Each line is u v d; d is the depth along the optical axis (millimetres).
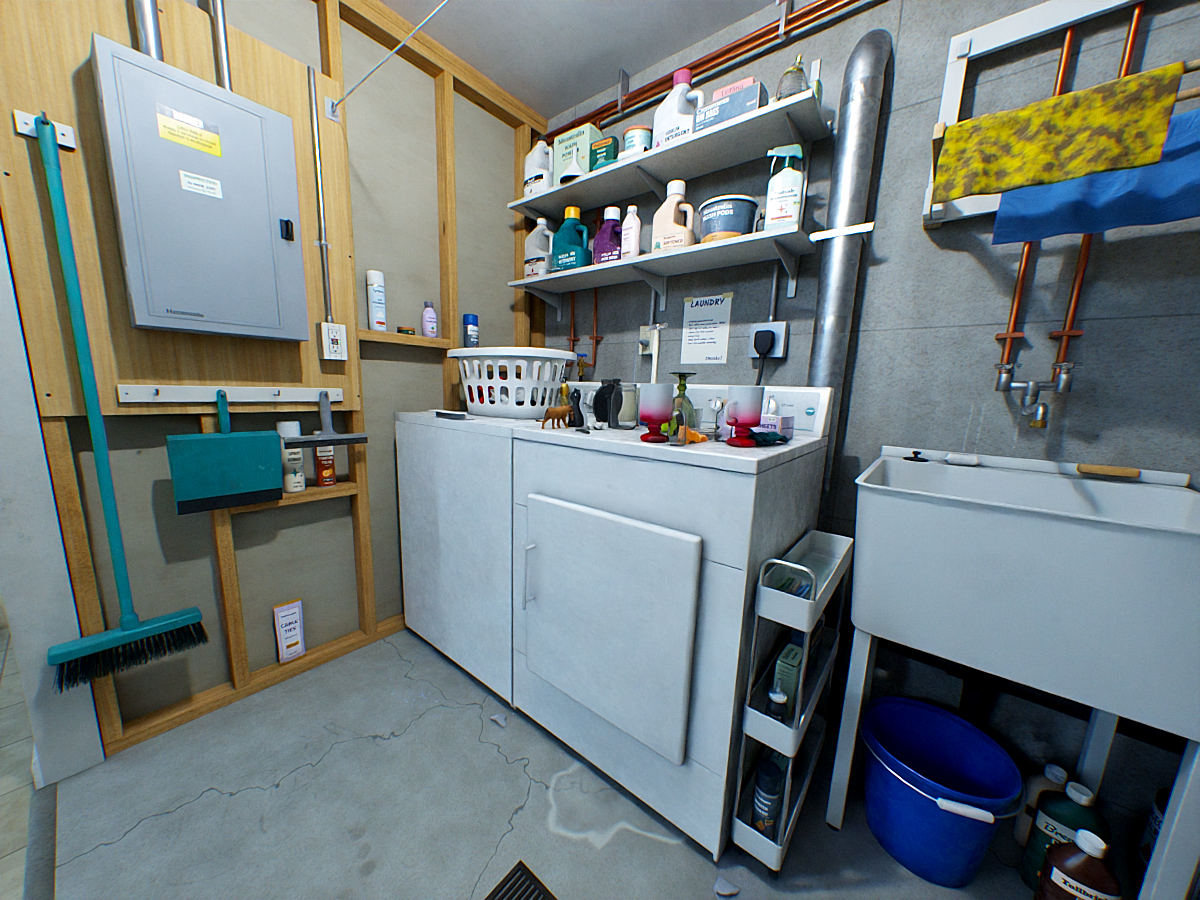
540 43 1561
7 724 1245
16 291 940
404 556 1692
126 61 932
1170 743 974
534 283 1856
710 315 1617
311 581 1551
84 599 1079
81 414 1027
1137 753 1055
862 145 1185
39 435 983
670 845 973
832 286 1261
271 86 1216
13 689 1382
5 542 966
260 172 1132
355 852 938
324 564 1578
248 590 1406
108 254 1026
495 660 1367
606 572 988
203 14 1094
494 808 1045
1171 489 916
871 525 871
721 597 843
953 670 1209
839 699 1458
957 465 1150
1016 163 775
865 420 1339
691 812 949
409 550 1659
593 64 1654
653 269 1579
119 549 1063
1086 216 850
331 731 1257
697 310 1647
